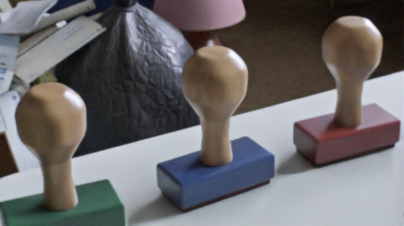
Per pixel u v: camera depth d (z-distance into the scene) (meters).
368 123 0.431
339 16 2.845
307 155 0.428
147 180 0.418
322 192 0.403
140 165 0.432
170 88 1.824
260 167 0.402
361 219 0.381
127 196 0.405
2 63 1.787
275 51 2.565
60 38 1.849
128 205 0.398
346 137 0.422
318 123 0.433
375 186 0.407
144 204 0.398
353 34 0.403
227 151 0.395
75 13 1.890
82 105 0.348
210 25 2.101
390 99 0.497
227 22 2.120
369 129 0.427
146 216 0.389
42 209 0.364
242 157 0.402
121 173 0.425
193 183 0.384
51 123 0.336
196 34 2.204
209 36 2.213
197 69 0.372
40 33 1.902
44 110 0.337
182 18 2.101
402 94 0.503
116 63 1.815
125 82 1.808
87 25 1.863
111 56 1.815
